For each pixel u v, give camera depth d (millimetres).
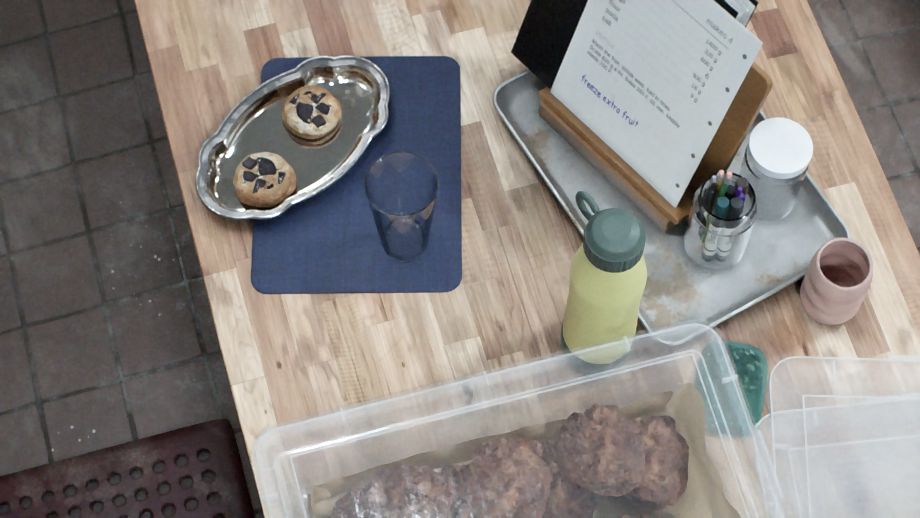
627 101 2100
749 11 1941
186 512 2966
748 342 2115
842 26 3366
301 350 2096
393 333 2107
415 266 2137
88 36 3316
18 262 3141
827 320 2101
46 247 3152
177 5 2268
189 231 3169
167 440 3017
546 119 2204
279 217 2157
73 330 3096
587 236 1840
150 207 3185
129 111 3257
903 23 3374
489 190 2179
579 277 1901
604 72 2102
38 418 3034
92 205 3184
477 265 2141
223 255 2138
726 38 1939
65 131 3241
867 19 3375
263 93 2193
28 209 3179
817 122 2228
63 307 3110
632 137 2125
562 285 2135
